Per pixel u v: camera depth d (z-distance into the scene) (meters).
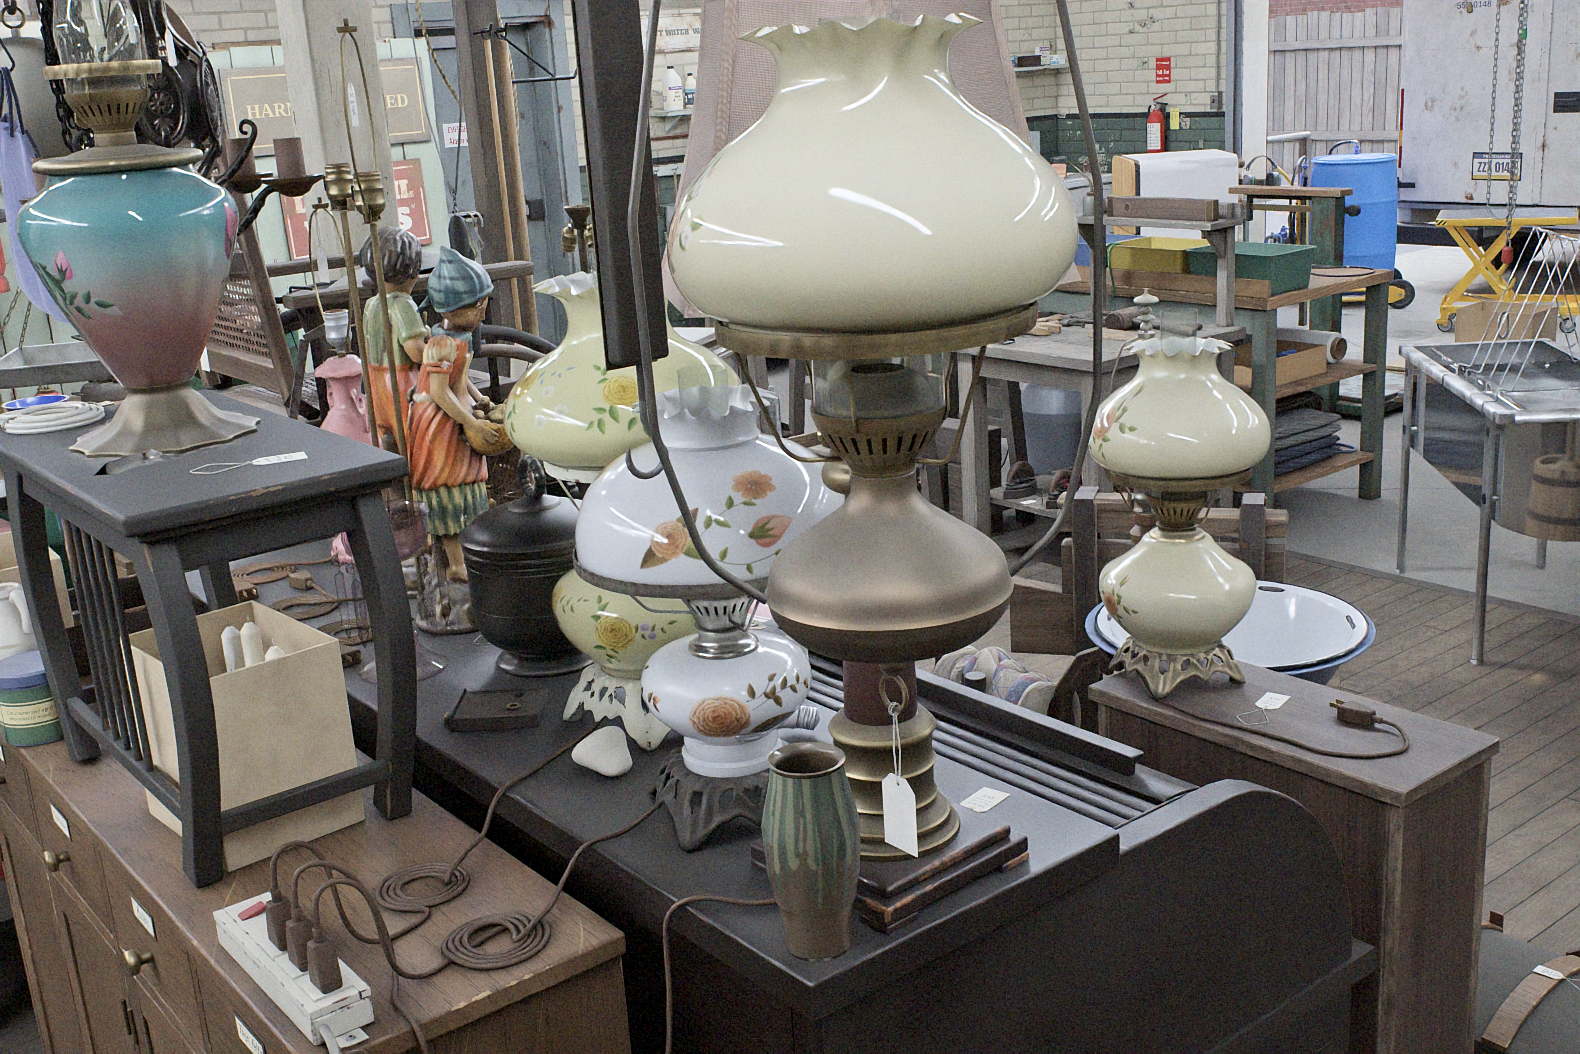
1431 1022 1.945
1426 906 1.885
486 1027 1.383
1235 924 1.654
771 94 1.172
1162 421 1.978
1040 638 3.078
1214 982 1.650
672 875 1.454
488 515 1.940
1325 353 5.896
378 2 8.004
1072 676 2.698
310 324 2.635
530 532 1.885
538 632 1.906
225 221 1.638
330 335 2.393
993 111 1.209
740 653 1.501
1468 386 4.593
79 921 1.939
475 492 2.109
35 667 1.946
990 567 0.936
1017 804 1.544
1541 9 9.549
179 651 1.452
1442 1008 1.956
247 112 5.706
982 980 1.422
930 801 1.405
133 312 1.606
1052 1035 1.499
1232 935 1.655
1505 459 4.332
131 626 2.194
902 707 0.988
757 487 1.396
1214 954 1.641
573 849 1.550
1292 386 5.729
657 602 1.684
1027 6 10.708
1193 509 2.064
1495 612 4.928
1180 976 1.610
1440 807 1.863
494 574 1.894
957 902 1.376
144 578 1.466
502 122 4.252
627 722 1.727
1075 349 5.269
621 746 1.661
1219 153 8.487
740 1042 1.411
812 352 0.850
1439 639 4.747
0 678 1.923
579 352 1.648
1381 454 6.118
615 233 1.166
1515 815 3.692
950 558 0.924
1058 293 6.248
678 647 1.539
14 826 2.152
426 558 2.271
